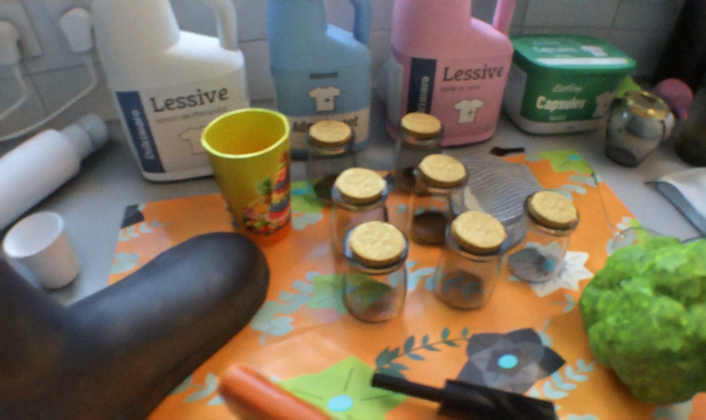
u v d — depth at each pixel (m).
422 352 0.365
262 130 0.429
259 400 0.171
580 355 0.358
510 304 0.400
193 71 0.436
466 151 0.582
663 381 0.274
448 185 0.402
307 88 0.489
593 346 0.328
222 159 0.363
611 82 0.559
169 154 0.495
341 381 0.345
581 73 0.532
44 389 0.223
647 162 0.577
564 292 0.409
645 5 0.691
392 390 0.322
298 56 0.462
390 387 0.322
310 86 0.488
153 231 0.466
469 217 0.364
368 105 0.534
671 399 0.288
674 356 0.259
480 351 0.365
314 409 0.172
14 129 0.610
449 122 0.552
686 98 0.621
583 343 0.367
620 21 0.707
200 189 0.520
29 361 0.207
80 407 0.249
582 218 0.487
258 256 0.395
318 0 0.433
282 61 0.467
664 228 0.477
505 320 0.387
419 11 0.452
